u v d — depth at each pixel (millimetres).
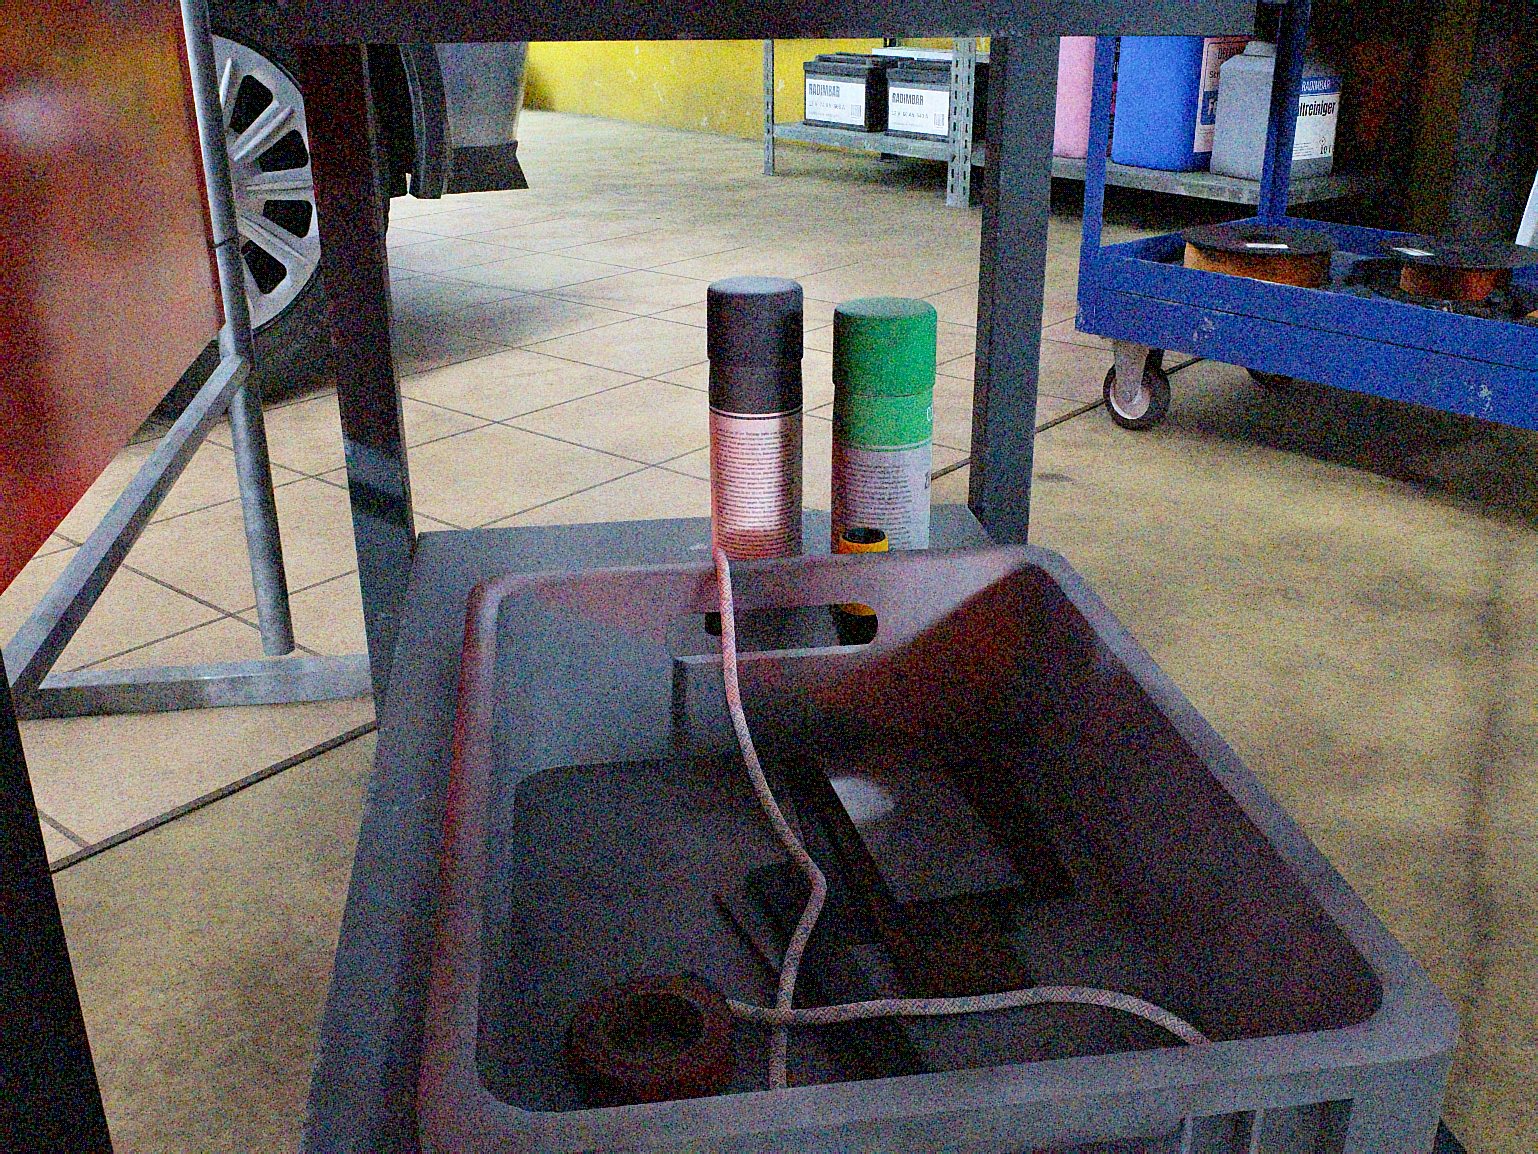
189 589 1547
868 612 921
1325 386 2261
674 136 5289
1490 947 991
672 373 2330
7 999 296
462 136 2332
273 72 2035
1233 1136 441
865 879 672
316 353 2194
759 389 984
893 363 907
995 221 1081
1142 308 1941
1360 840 1110
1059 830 724
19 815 308
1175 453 1962
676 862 699
